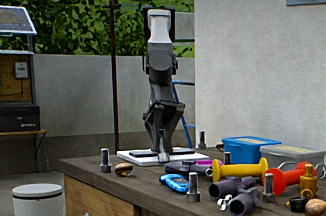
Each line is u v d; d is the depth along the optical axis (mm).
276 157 1731
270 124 2018
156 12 1770
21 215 3409
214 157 2039
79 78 6244
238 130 2163
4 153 5933
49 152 6201
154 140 1591
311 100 1850
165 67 1541
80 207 1852
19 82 5862
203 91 2305
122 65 6502
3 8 5609
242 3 2049
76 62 6193
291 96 1918
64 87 6167
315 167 1626
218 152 2140
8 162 5973
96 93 6385
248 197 1301
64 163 1887
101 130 6498
